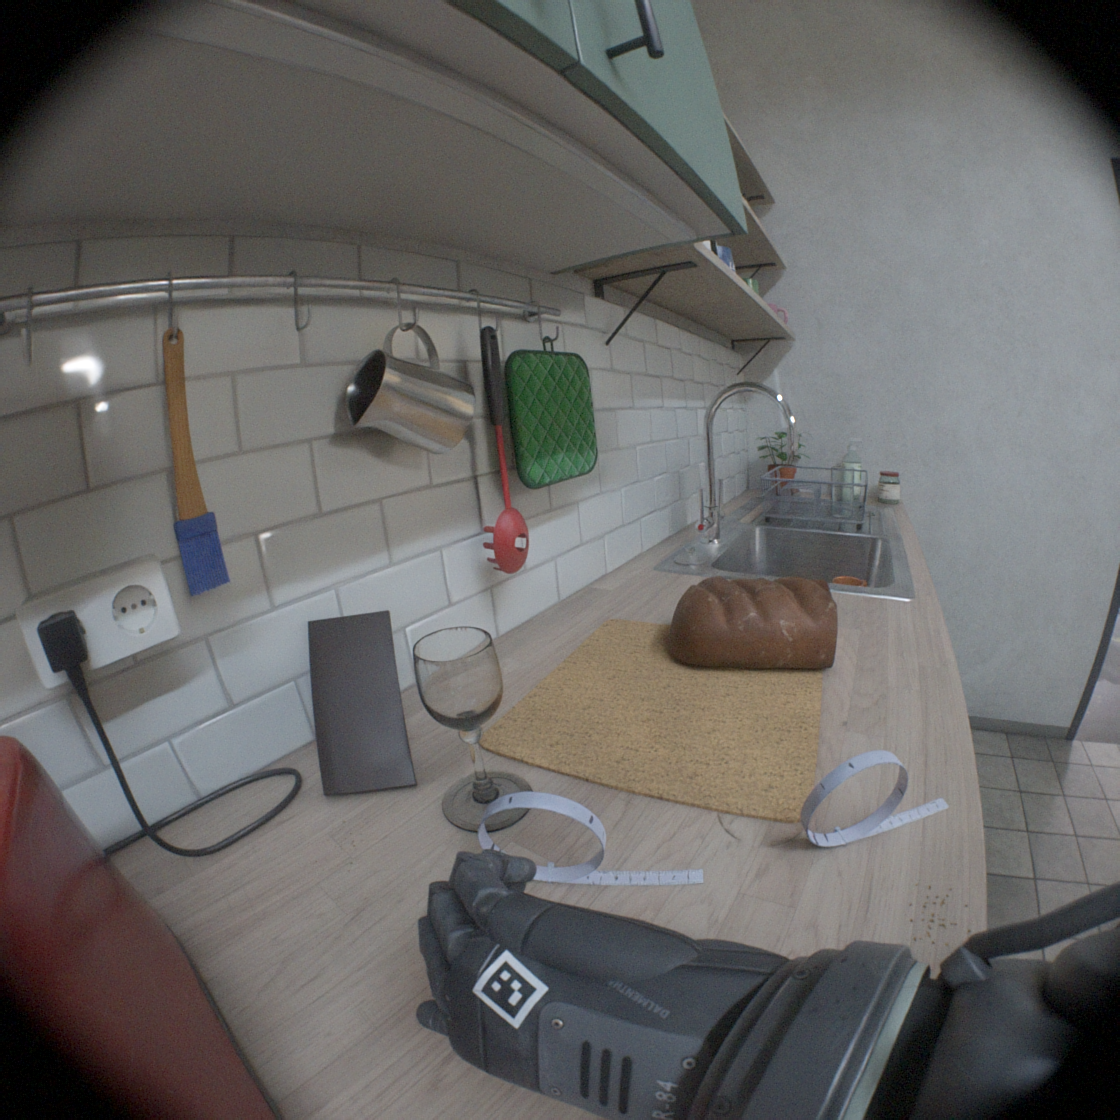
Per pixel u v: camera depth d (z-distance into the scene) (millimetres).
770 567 1177
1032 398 995
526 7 144
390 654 437
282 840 308
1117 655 1389
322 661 419
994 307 982
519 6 141
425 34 147
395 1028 166
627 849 304
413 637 557
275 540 404
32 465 202
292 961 199
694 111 354
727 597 527
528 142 277
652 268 723
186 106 136
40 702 212
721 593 539
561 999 75
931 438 1284
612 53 210
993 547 1225
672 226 471
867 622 593
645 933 84
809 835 265
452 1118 116
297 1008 167
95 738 252
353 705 405
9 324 157
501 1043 75
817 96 1014
